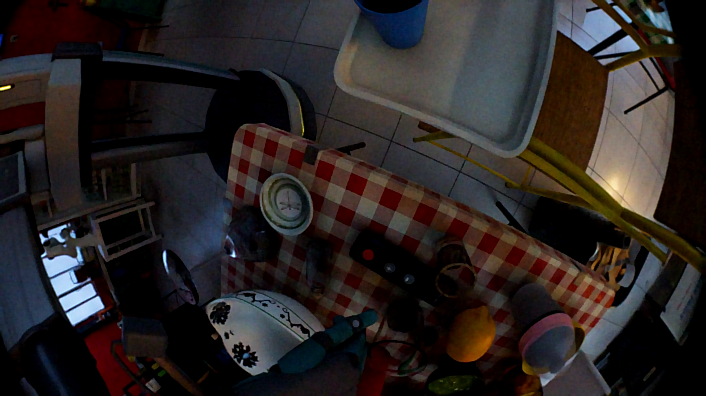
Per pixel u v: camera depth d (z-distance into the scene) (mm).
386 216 295
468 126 216
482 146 202
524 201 804
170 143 784
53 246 844
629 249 283
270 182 328
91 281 1817
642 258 236
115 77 387
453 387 263
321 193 323
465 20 184
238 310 404
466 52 195
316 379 125
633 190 483
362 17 221
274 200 345
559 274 213
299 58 1039
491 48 182
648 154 380
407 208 282
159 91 1578
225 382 1435
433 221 273
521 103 185
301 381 121
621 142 493
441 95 219
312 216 312
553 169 182
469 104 210
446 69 209
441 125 213
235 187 385
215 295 1859
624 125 461
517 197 815
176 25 1351
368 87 246
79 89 204
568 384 232
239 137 357
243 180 374
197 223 1671
